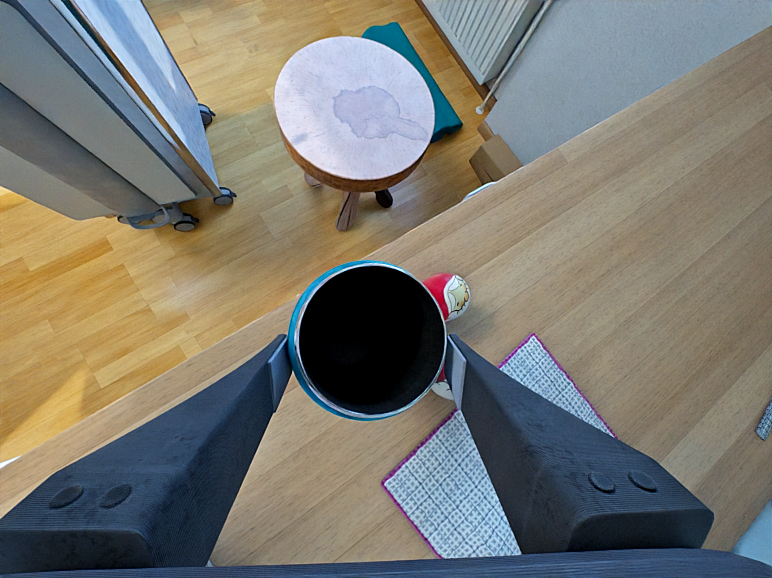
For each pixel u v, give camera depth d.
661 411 0.420
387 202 1.287
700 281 0.469
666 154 0.500
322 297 0.167
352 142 0.797
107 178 0.712
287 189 1.259
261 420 0.102
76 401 1.014
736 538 0.409
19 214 1.073
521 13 1.048
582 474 0.060
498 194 0.429
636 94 0.885
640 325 0.436
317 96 0.801
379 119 0.822
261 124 1.285
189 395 0.323
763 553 0.395
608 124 0.487
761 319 0.479
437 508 0.345
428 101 0.859
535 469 0.066
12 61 0.440
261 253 1.200
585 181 0.460
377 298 0.217
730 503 0.416
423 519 0.340
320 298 0.163
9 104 0.485
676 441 0.416
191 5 1.317
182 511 0.058
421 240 0.398
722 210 0.502
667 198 0.484
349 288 0.191
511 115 1.282
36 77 0.471
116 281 1.094
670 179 0.492
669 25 0.753
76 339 1.043
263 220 1.222
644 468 0.061
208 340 1.116
